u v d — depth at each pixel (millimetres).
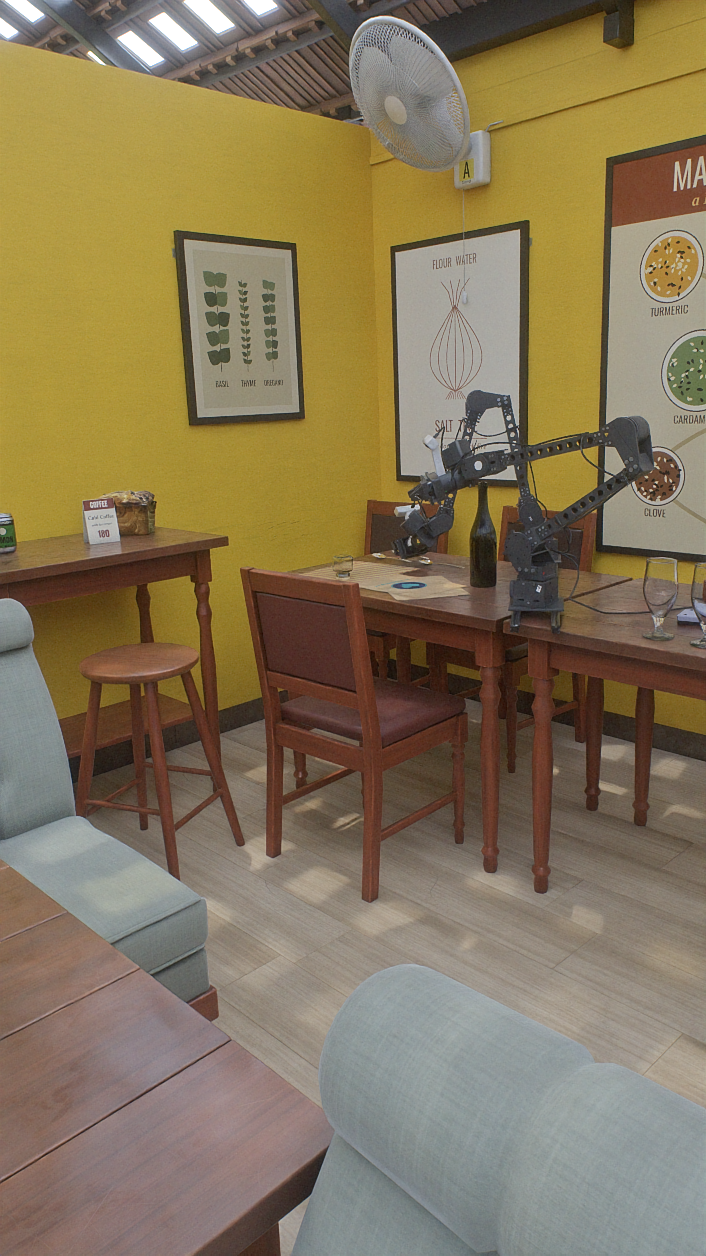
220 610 3663
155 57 4203
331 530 4018
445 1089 597
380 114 3293
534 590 2307
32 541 3006
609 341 3221
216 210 3377
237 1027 1992
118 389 3211
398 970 701
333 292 3824
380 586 2767
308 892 2525
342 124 3725
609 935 2274
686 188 2927
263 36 3774
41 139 2898
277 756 2669
